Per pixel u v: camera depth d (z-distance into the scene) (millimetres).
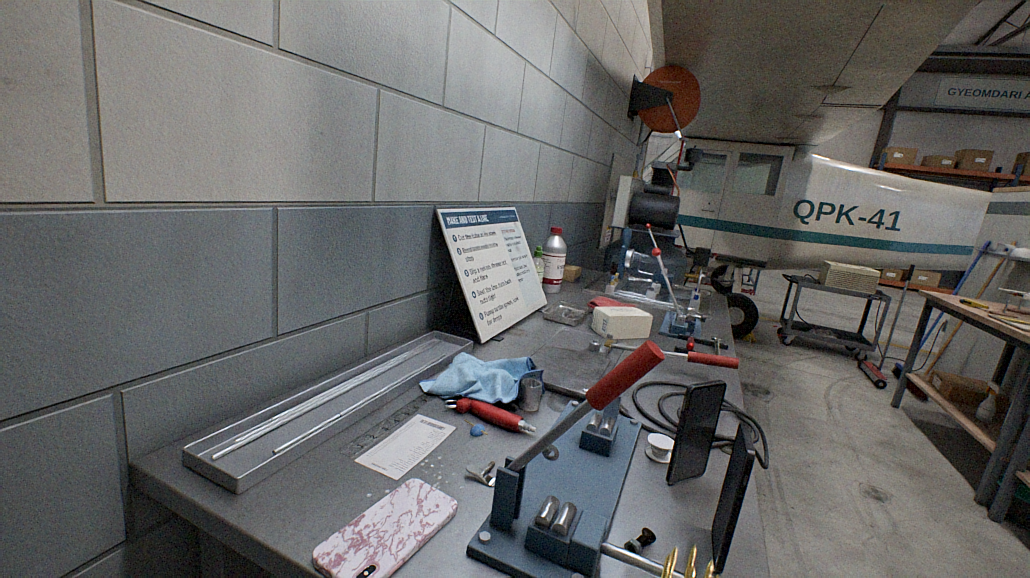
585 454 627
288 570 424
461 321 1157
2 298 394
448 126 987
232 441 574
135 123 460
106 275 463
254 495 493
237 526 450
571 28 1555
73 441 464
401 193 884
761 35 2010
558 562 439
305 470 543
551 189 1697
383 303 901
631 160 3113
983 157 8581
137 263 488
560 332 1141
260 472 512
